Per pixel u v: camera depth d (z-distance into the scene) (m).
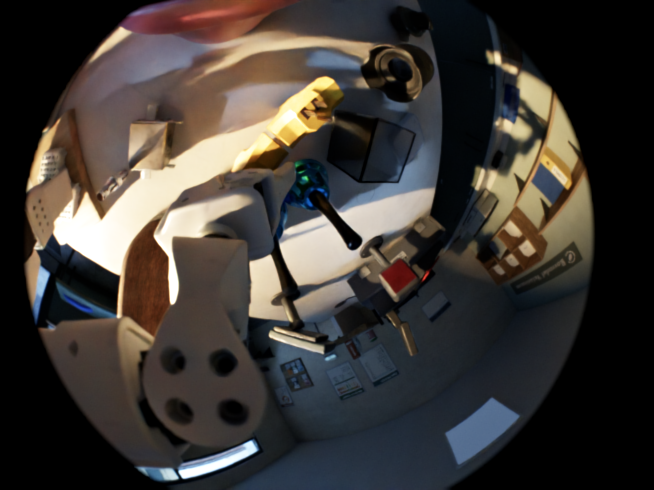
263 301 0.432
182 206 0.058
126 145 0.080
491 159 0.633
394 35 0.083
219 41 0.055
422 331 1.695
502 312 1.043
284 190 0.113
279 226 0.211
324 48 0.100
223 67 0.085
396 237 0.519
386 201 0.349
